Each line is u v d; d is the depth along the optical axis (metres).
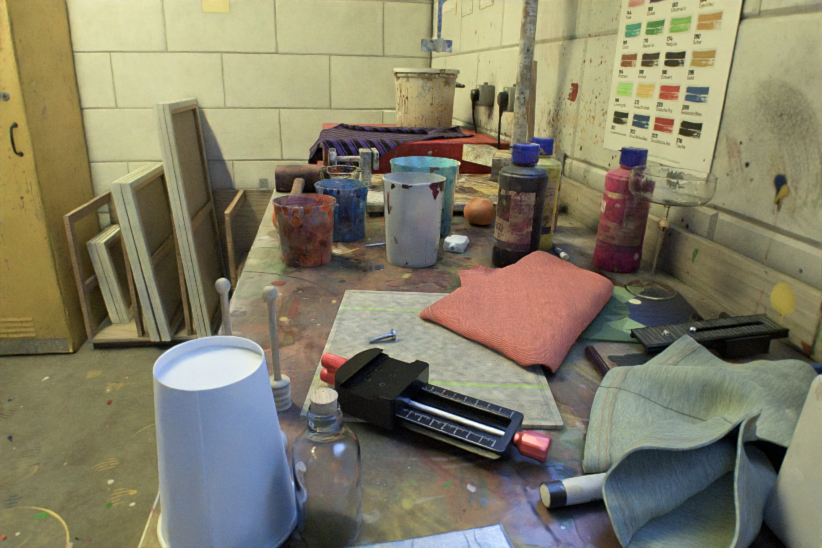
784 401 0.429
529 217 0.741
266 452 0.294
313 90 2.482
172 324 2.301
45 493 1.469
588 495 0.340
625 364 0.524
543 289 0.607
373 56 2.476
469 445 0.390
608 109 0.964
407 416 0.401
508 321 0.557
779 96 0.591
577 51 1.079
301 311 0.621
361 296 0.658
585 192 1.025
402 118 1.742
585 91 1.053
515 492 0.356
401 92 1.712
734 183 0.669
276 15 2.344
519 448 0.378
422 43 1.117
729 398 0.416
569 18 1.105
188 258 2.135
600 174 1.008
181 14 2.275
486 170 1.473
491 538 0.285
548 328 0.536
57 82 2.111
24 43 1.854
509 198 0.739
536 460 0.387
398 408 0.404
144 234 2.094
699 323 0.565
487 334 0.534
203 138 2.476
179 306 2.477
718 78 0.684
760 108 0.620
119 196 2.004
